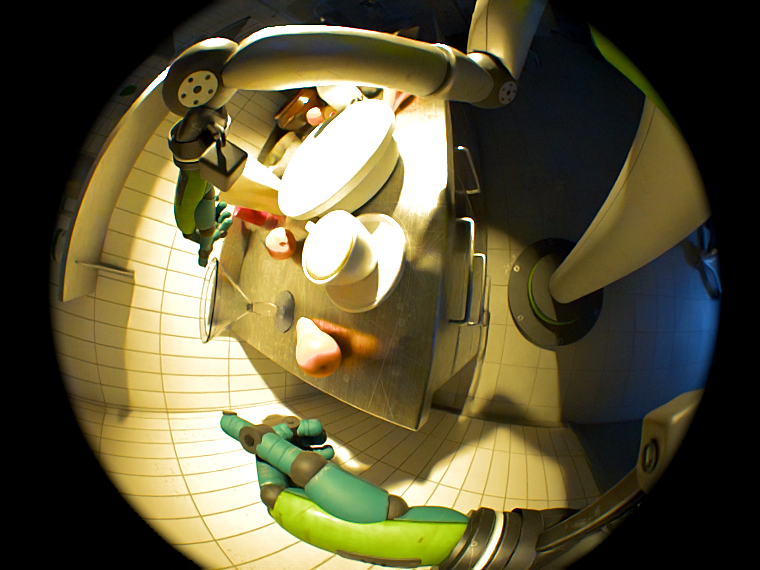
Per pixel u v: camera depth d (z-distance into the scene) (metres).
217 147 0.072
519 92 0.967
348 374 0.291
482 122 1.141
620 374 0.495
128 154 0.143
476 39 0.106
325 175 0.285
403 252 0.258
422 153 0.293
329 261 0.237
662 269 0.380
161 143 0.265
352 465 0.459
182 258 0.438
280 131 0.641
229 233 0.560
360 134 0.265
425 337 0.242
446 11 0.932
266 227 0.548
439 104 0.295
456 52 0.108
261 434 0.078
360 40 0.078
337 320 0.320
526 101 0.937
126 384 0.218
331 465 0.075
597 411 0.523
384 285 0.274
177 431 0.289
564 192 0.807
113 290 0.219
